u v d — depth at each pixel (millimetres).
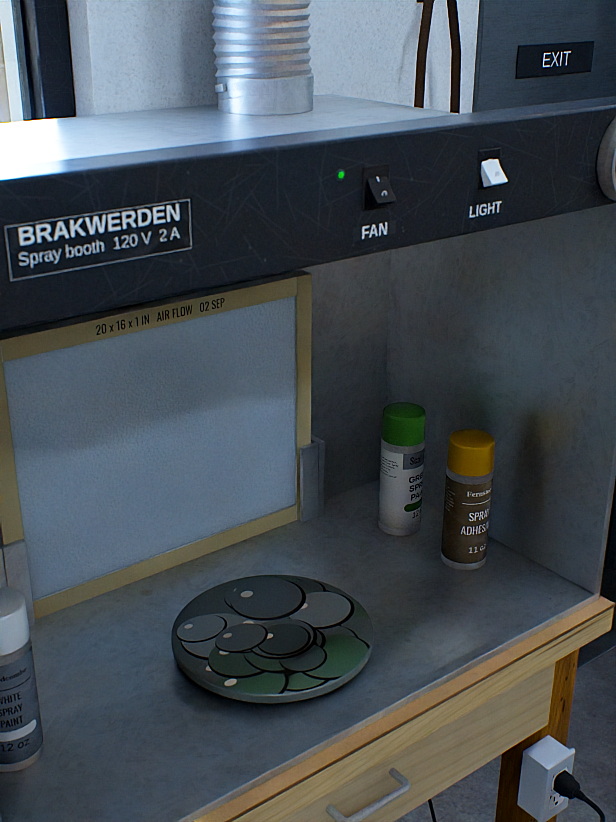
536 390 1440
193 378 1426
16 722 1105
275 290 1461
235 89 1418
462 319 1523
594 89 2442
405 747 1242
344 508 1672
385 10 1675
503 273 1436
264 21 1383
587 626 1421
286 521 1623
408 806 1324
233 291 1416
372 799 1269
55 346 1275
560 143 1017
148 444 1414
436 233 951
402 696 1245
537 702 1443
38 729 1137
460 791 2334
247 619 1345
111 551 1434
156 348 1372
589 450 1390
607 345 1324
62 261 728
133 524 1443
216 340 1429
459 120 944
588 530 1426
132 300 774
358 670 1262
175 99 1494
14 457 1293
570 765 1504
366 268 1594
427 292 1569
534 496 1493
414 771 1307
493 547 1562
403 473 1547
